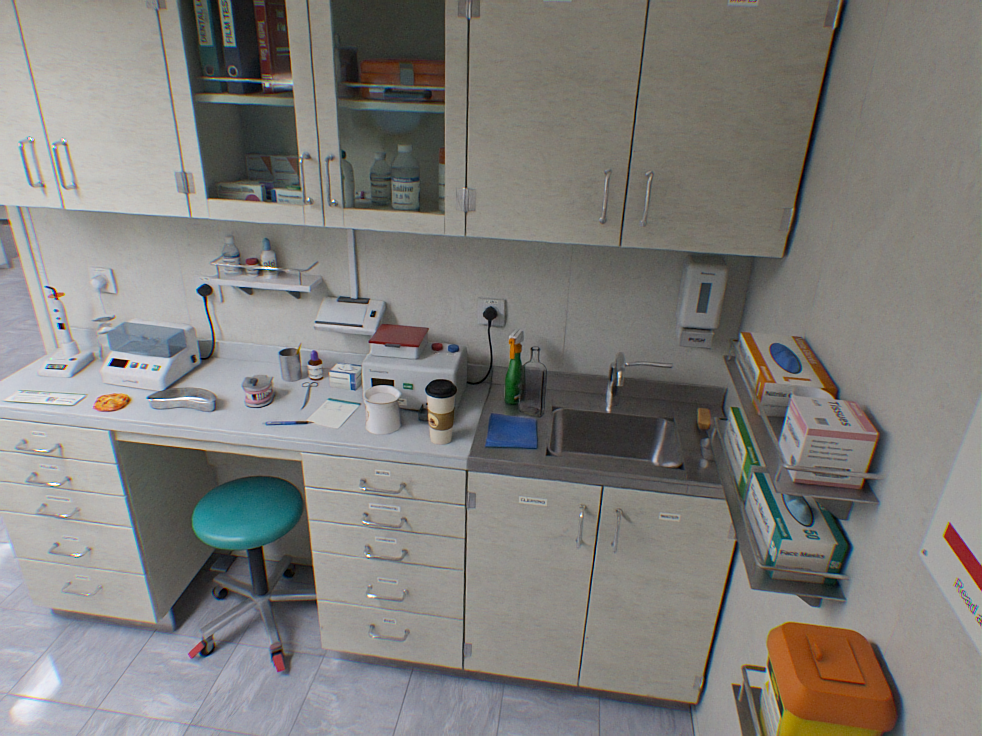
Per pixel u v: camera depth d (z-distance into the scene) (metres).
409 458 1.785
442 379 1.801
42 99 1.671
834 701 0.898
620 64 1.445
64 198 1.778
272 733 2.001
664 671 1.974
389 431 1.864
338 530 1.931
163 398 1.981
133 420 1.872
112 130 1.678
